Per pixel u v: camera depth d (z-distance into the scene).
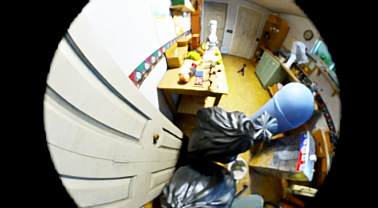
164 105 0.915
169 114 1.107
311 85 0.387
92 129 0.121
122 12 0.127
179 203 0.169
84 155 0.076
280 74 1.117
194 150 0.542
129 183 0.205
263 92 1.600
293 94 0.357
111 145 0.173
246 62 2.395
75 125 0.067
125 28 0.203
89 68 0.094
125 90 0.232
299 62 0.573
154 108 0.416
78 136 0.072
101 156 0.128
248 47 2.157
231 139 0.292
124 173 0.195
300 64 0.619
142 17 0.254
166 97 0.865
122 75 0.208
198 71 0.747
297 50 0.569
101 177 0.102
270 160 0.559
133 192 0.203
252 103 1.437
